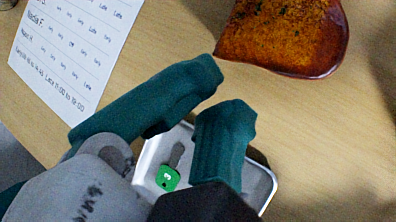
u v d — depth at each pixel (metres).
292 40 0.214
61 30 0.371
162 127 0.115
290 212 0.275
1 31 0.447
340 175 0.253
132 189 0.075
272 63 0.221
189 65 0.127
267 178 0.277
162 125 0.115
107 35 0.339
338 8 0.198
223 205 0.063
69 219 0.060
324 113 0.254
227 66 0.286
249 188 0.286
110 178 0.071
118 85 0.341
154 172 0.329
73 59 0.365
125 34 0.328
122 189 0.072
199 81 0.128
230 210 0.064
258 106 0.278
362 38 0.232
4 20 0.442
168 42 0.309
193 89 0.128
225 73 0.288
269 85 0.272
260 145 0.281
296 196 0.271
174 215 0.066
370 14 0.226
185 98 0.124
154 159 0.327
